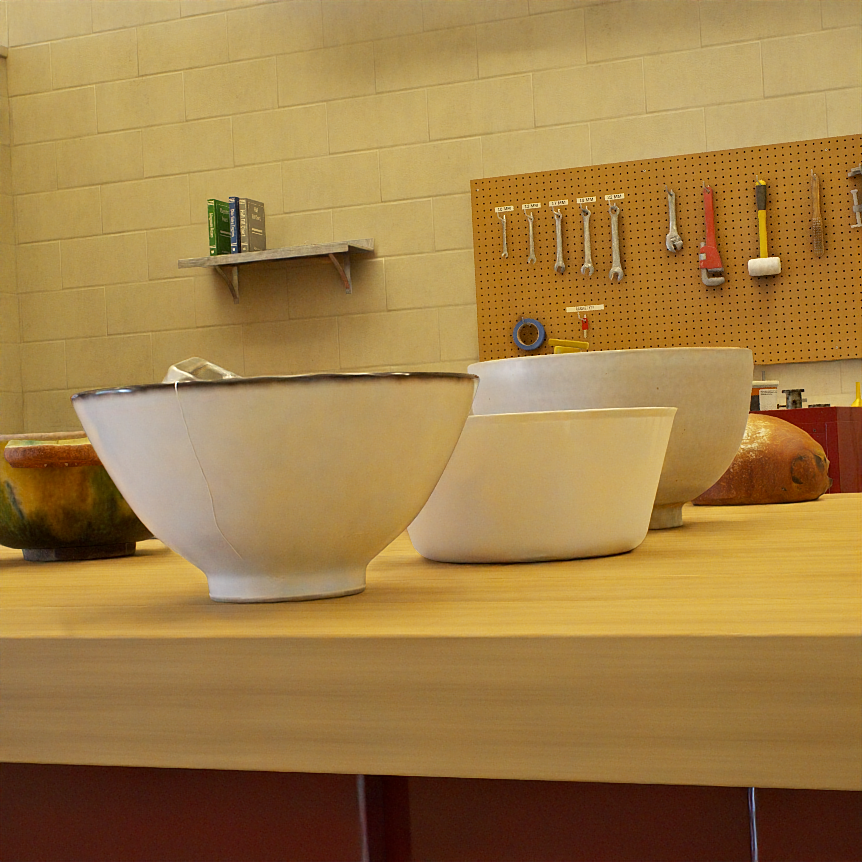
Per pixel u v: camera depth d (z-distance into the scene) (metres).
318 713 0.432
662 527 0.830
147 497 0.519
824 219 5.022
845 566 0.557
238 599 0.534
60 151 6.130
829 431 2.981
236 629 0.455
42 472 0.786
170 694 0.450
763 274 5.056
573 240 5.333
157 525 0.528
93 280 6.079
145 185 5.988
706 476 0.820
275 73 5.776
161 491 0.512
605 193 5.290
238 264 5.800
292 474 0.498
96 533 0.804
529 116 5.412
